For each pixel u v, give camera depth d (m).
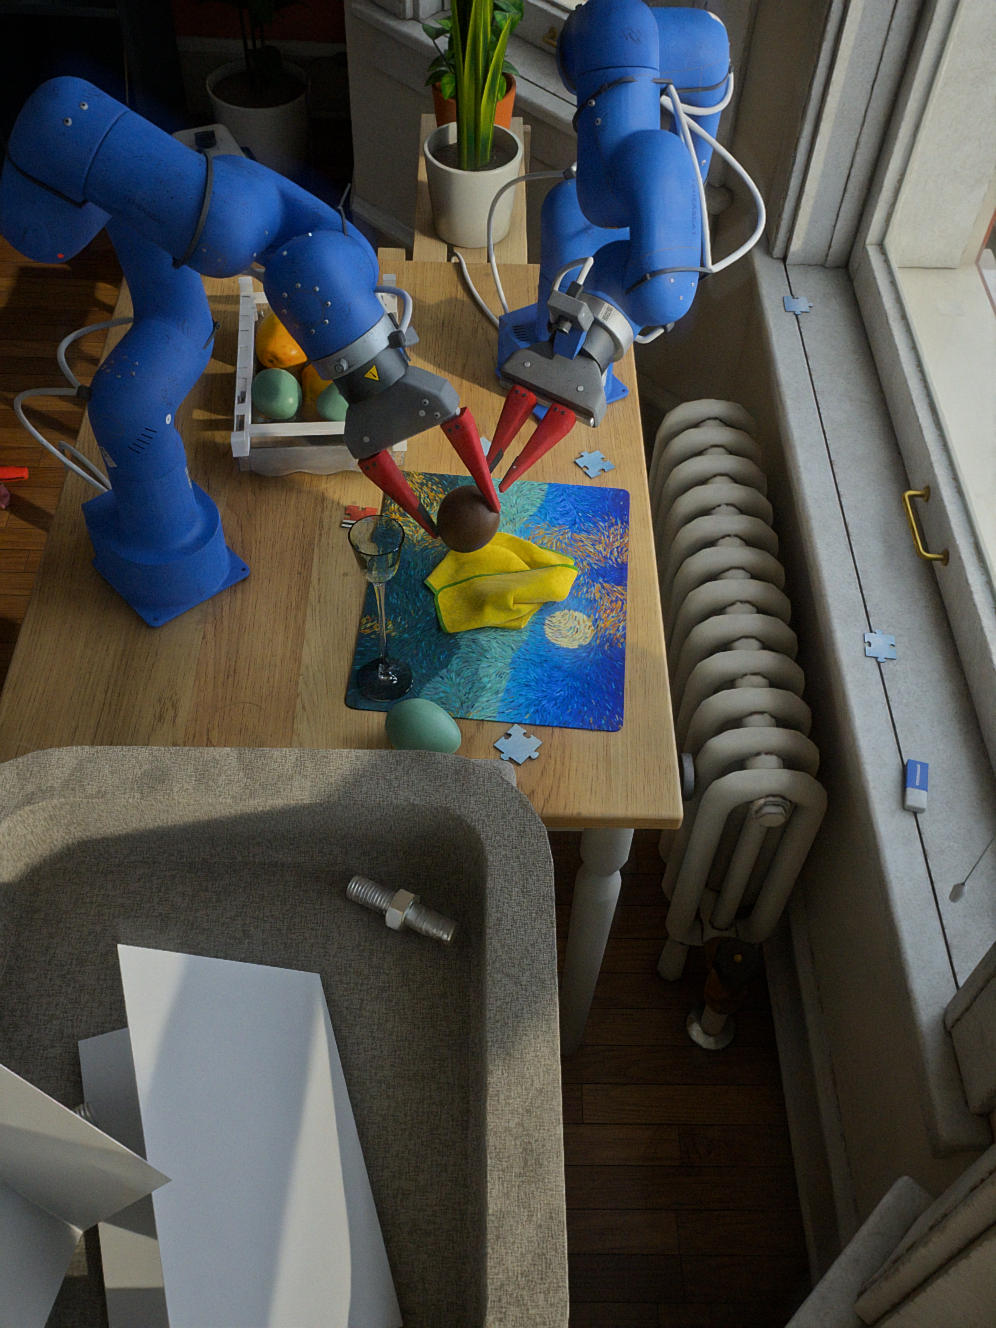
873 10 1.696
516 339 1.595
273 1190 0.482
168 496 1.305
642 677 1.371
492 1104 0.501
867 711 1.465
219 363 1.665
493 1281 0.462
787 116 1.927
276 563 1.453
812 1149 1.725
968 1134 1.172
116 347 1.244
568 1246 1.713
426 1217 0.517
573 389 1.216
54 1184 0.477
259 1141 0.491
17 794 0.579
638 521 1.516
